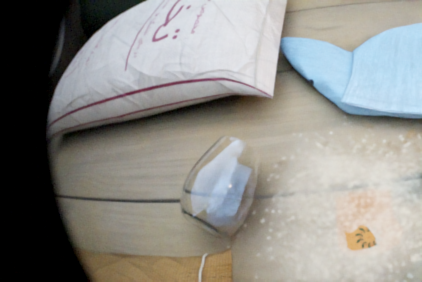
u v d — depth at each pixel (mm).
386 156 379
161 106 392
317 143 396
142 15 435
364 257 287
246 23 428
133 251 265
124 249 264
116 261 165
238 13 432
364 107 398
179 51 364
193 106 456
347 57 499
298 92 468
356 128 413
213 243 292
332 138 402
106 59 352
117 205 311
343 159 378
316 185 352
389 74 481
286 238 303
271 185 351
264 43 436
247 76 381
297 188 349
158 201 332
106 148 389
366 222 315
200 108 452
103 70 344
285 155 383
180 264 196
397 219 318
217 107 452
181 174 359
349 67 491
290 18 652
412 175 360
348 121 422
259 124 423
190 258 209
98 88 340
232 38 393
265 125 421
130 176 350
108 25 451
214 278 207
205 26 392
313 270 278
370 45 511
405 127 412
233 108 448
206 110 448
